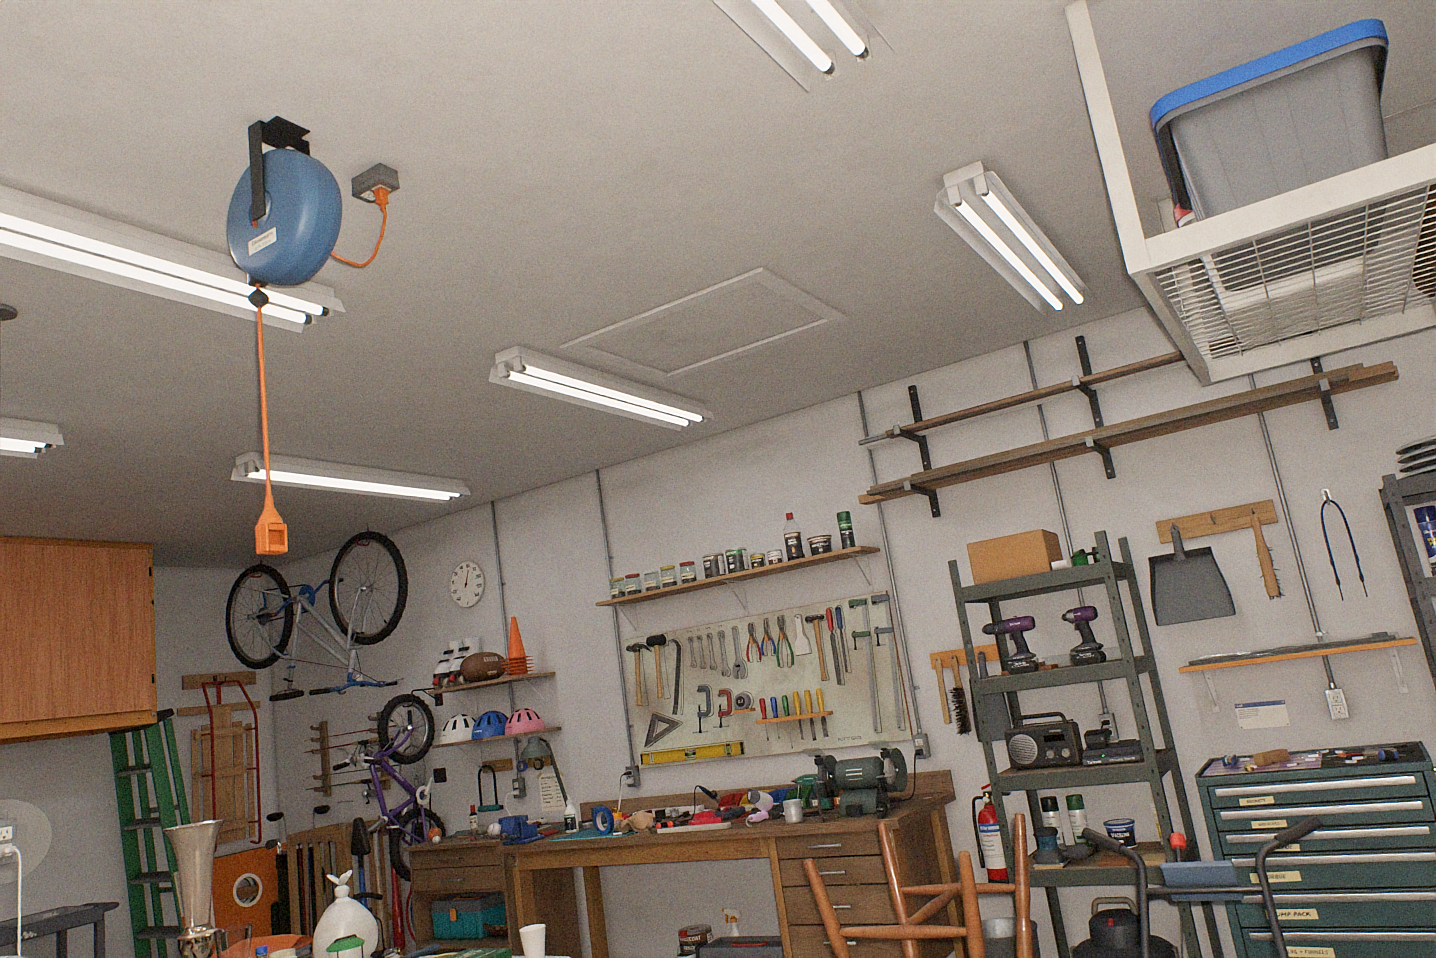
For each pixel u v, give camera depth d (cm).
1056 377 430.6
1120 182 201.8
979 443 445.4
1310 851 358.9
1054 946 408.1
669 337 370.5
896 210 294.8
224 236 254.6
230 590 679.8
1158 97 253.7
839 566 475.0
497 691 580.4
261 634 634.7
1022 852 249.2
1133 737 400.4
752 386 445.4
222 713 647.3
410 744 607.0
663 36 202.7
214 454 430.1
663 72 214.2
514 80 209.6
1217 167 201.1
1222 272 223.2
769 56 214.1
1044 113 253.3
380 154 229.0
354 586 654.9
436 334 336.2
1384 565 362.6
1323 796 324.9
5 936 488.5
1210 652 389.1
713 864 494.5
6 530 503.1
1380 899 311.7
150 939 588.2
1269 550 374.6
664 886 508.0
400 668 624.6
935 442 456.2
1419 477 320.6
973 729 434.1
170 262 250.4
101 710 530.5
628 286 320.4
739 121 236.8
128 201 233.1
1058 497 422.7
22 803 549.4
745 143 246.7
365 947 336.7
